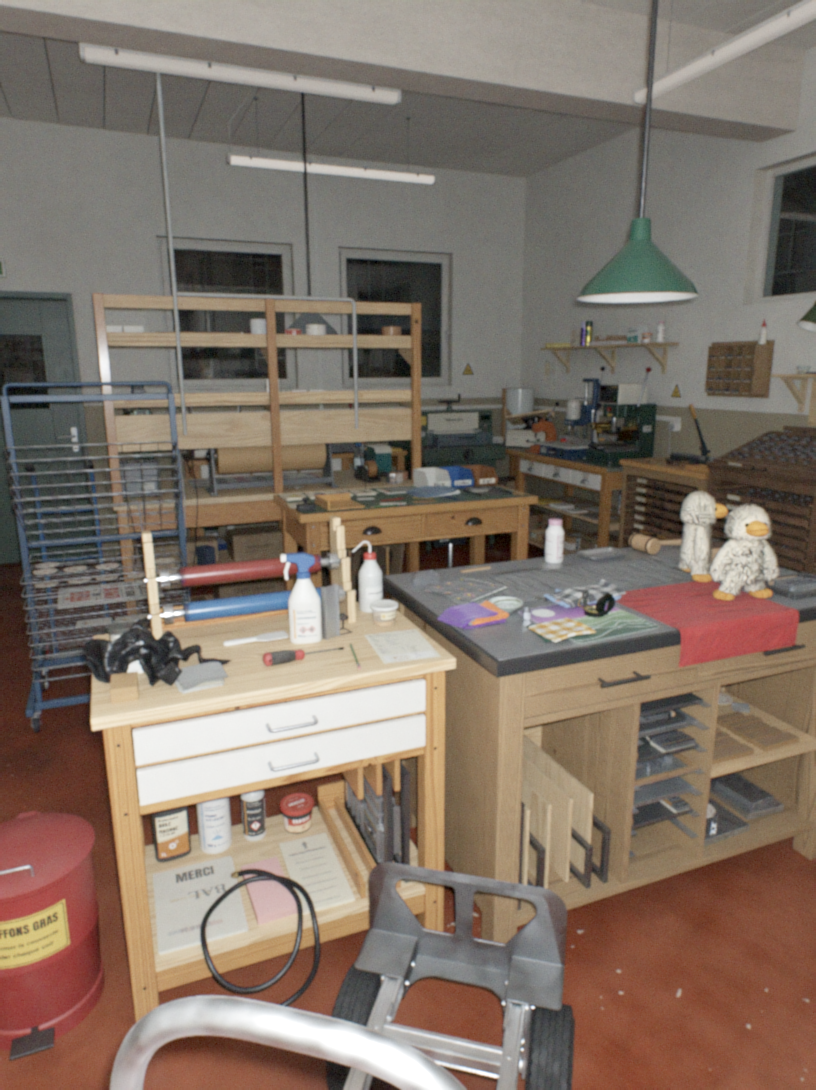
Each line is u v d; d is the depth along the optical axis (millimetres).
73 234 5565
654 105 3837
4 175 5322
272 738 1693
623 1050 1720
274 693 1658
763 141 4411
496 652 1754
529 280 6956
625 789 2020
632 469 4932
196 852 2121
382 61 3276
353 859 2088
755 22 3783
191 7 2954
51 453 5998
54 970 1721
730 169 4676
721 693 2635
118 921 2130
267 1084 1642
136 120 5286
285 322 6348
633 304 5639
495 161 6302
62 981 1742
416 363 4157
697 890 2246
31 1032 1703
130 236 5713
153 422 3734
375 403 6763
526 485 6875
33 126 5325
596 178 5908
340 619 1985
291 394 3970
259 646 1907
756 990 1884
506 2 3429
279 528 4551
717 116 3996
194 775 1639
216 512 3935
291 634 1920
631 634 1869
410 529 3682
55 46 4081
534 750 2318
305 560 1885
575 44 3601
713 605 2091
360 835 2177
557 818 2094
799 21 2878
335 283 6390
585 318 6211
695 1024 1787
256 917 1849
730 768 2151
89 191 5544
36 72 4447
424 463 6235
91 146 5487
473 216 6735
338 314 6458
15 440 5879
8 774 2907
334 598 1951
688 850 2211
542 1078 1433
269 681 1693
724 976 1928
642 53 3747
